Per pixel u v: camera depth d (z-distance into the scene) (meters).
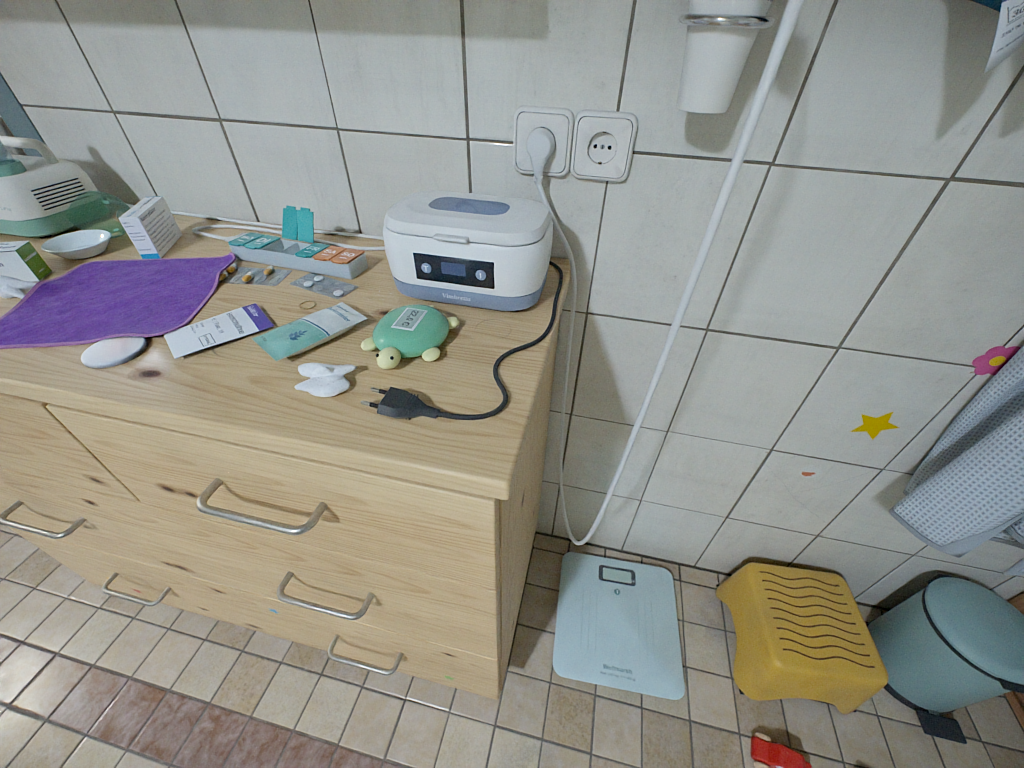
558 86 0.525
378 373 0.437
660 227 0.606
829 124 0.490
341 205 0.695
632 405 0.835
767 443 0.821
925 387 0.674
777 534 0.995
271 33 0.556
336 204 0.696
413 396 0.392
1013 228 0.515
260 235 0.632
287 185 0.693
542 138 0.535
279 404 0.399
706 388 0.770
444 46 0.524
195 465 0.449
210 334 0.465
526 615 1.059
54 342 0.459
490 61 0.523
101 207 0.719
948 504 0.631
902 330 0.624
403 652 0.753
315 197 0.696
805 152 0.512
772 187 0.544
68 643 0.984
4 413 0.472
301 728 0.879
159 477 0.491
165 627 1.017
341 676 0.951
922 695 0.894
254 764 0.835
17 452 0.541
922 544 0.908
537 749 0.864
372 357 0.457
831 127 0.492
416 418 0.390
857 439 0.768
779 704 0.933
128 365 0.436
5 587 1.074
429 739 0.872
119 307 0.516
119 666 0.953
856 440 0.770
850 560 0.997
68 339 0.463
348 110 0.597
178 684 0.930
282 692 0.925
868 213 0.539
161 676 0.941
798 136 0.504
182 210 0.772
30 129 0.728
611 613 1.047
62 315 0.499
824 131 0.495
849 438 0.771
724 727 0.900
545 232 0.501
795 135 0.504
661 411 0.829
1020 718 0.918
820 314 0.636
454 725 0.890
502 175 0.608
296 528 0.414
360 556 0.510
